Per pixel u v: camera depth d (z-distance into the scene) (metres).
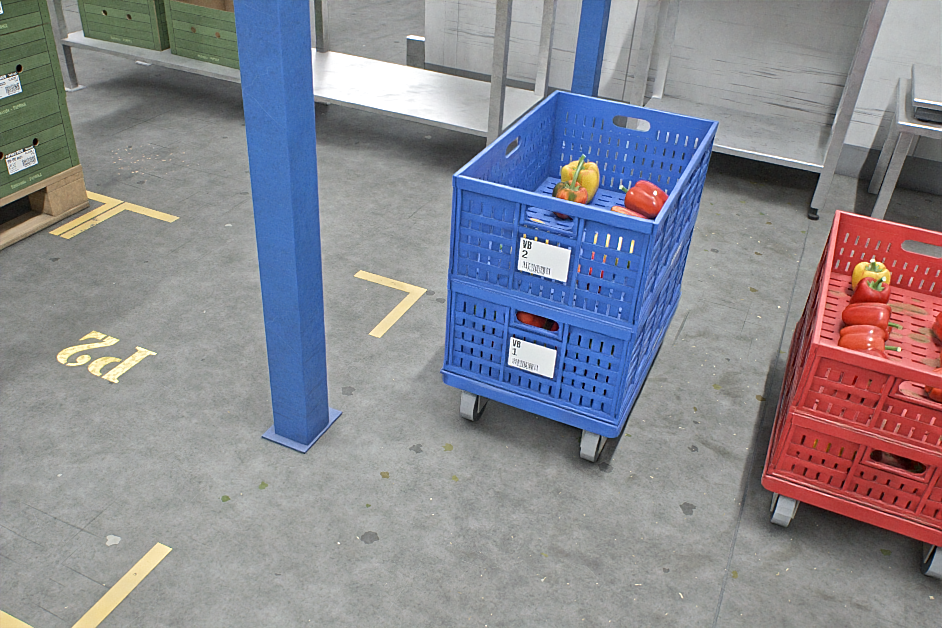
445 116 3.001
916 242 2.850
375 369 2.083
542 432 1.918
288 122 1.427
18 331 2.133
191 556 1.567
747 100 3.328
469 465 1.813
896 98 3.104
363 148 3.275
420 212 2.832
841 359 1.428
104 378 1.994
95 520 1.626
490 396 1.802
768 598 1.559
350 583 1.535
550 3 3.058
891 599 1.573
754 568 1.617
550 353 1.683
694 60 3.340
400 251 2.596
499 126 2.876
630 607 1.525
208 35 3.303
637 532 1.678
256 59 1.382
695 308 2.410
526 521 1.687
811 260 2.698
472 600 1.519
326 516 1.668
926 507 1.506
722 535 1.684
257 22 1.346
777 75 3.238
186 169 3.018
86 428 1.844
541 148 2.031
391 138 3.379
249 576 1.536
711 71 3.333
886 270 1.819
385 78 3.327
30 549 1.559
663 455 1.875
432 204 2.889
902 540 1.700
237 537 1.611
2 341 2.094
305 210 1.554
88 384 1.972
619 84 3.513
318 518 1.663
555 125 2.075
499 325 1.709
